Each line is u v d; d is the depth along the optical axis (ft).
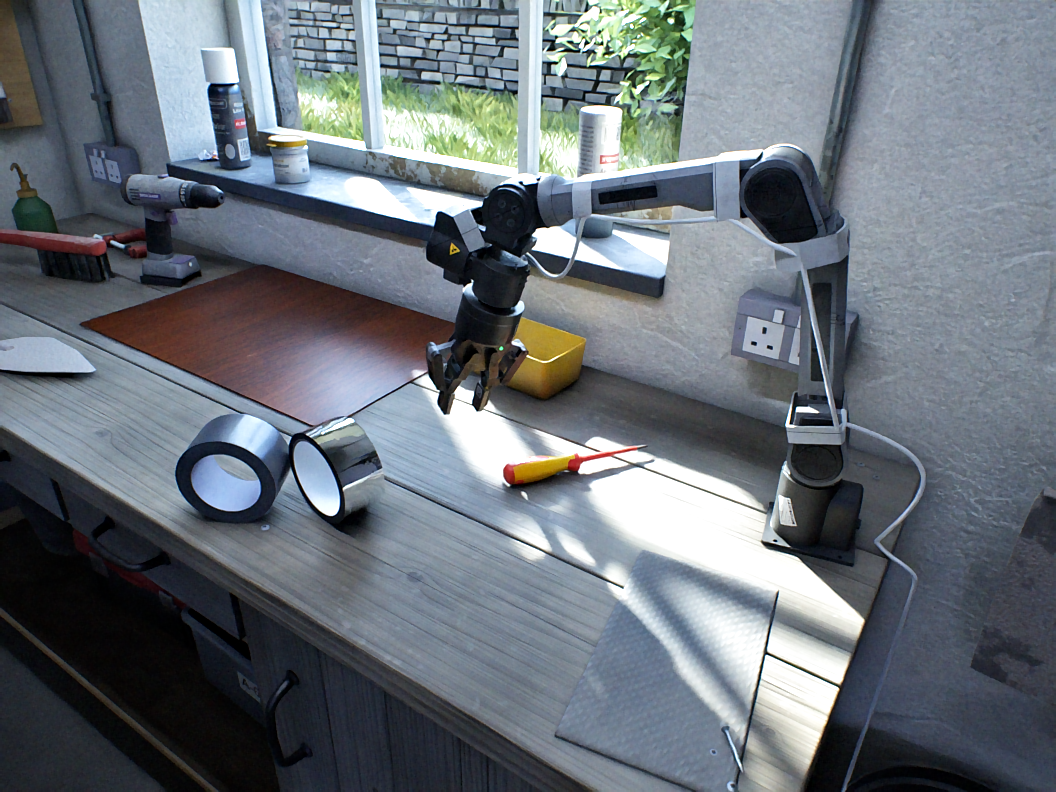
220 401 3.678
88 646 5.163
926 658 3.670
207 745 4.528
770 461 3.334
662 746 2.072
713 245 3.453
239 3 5.440
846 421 2.521
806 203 2.251
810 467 2.621
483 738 2.167
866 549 2.836
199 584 3.178
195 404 3.643
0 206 5.987
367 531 2.848
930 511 3.373
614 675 2.279
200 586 3.180
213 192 4.675
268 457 2.775
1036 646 3.027
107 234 5.779
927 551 3.454
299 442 2.823
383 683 2.369
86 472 3.134
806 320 2.473
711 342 3.650
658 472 3.243
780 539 2.840
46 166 6.182
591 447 3.401
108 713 5.530
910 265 3.025
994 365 2.997
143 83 5.335
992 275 2.879
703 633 2.435
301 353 4.133
